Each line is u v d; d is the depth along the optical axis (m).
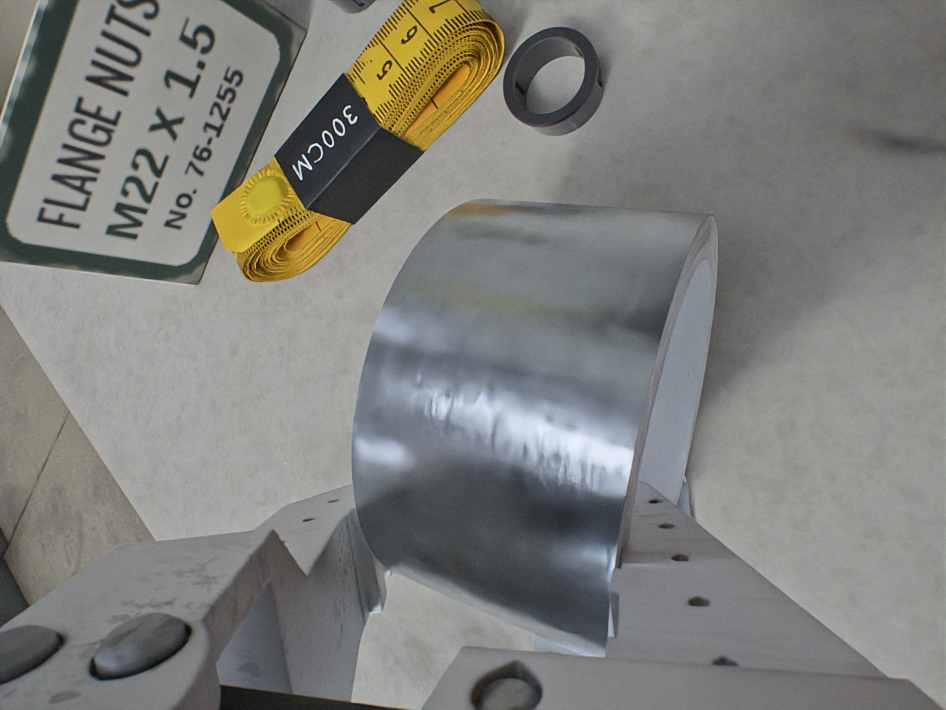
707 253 0.090
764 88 0.122
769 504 0.121
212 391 0.201
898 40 0.111
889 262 0.112
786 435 0.119
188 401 0.207
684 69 0.130
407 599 0.162
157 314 0.216
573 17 0.142
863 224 0.114
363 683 0.169
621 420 0.064
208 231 0.196
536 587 0.072
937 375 0.108
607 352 0.066
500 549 0.072
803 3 0.119
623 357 0.065
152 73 0.154
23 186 0.146
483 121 0.154
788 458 0.119
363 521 0.085
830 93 0.117
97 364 0.234
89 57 0.141
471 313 0.075
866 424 0.113
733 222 0.125
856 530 0.113
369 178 0.158
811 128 0.118
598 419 0.065
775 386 0.120
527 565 0.071
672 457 0.120
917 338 0.109
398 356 0.078
